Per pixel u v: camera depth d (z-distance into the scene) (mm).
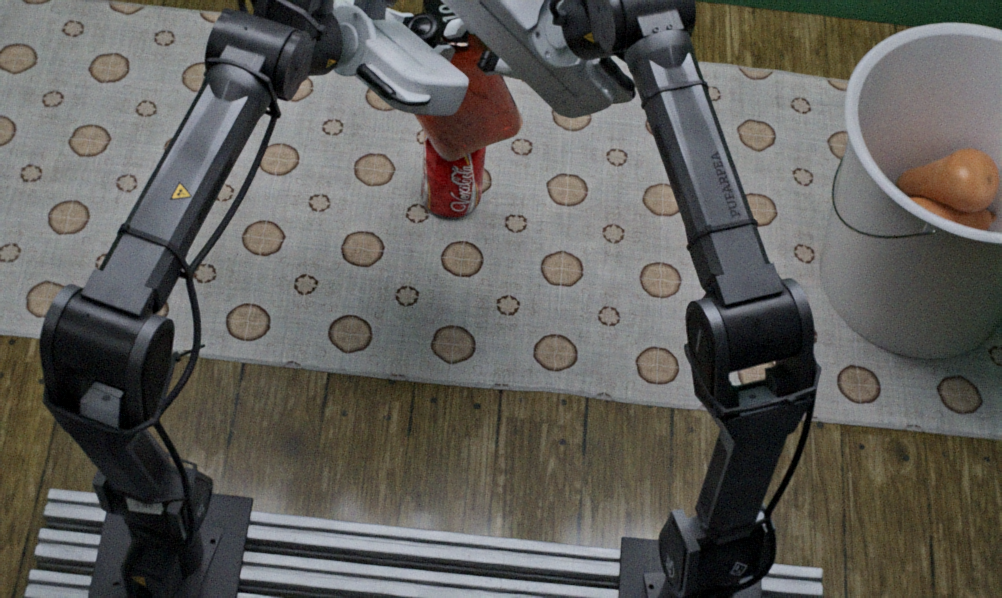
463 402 1771
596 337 1824
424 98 1465
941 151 1884
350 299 1830
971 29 1749
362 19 1491
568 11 1458
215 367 1774
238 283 1831
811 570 1657
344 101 1977
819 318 1855
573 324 1831
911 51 1753
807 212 1934
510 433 1754
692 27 1378
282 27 1368
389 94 1448
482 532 1691
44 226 1856
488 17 1491
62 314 1242
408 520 1693
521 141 1963
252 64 1349
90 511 1641
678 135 1328
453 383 1781
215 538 1623
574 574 1644
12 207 1867
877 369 1825
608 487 1728
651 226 1908
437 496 1710
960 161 1824
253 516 1650
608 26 1370
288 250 1859
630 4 1350
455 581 1627
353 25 1499
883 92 1783
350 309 1823
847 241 1768
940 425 1792
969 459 1772
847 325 1854
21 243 1841
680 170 1323
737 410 1298
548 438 1754
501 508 1707
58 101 1952
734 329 1282
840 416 1790
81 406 1301
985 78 1790
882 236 1657
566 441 1754
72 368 1257
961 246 1637
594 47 1452
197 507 1495
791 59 2063
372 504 1700
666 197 1933
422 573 1630
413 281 1847
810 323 1295
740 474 1362
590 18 1407
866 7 2088
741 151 1974
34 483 1687
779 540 1707
